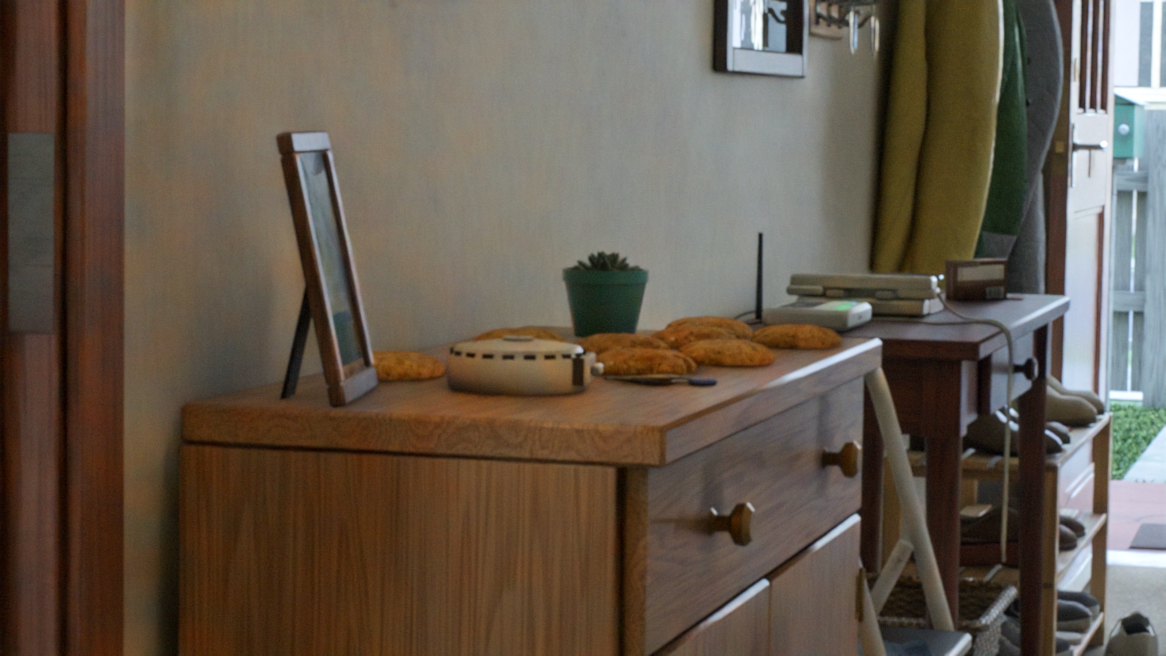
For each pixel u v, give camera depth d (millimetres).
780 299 4010
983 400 3675
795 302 3619
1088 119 6007
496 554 1933
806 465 2424
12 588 1876
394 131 2456
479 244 2694
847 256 4482
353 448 1959
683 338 2505
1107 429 5493
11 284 1859
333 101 2314
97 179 1867
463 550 1940
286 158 1961
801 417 2396
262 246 2181
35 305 1855
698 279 3538
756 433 2230
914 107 4664
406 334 2505
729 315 3709
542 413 1962
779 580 2335
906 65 4666
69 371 1861
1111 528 7145
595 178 3071
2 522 1874
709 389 2152
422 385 2149
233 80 2115
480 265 2699
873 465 4359
